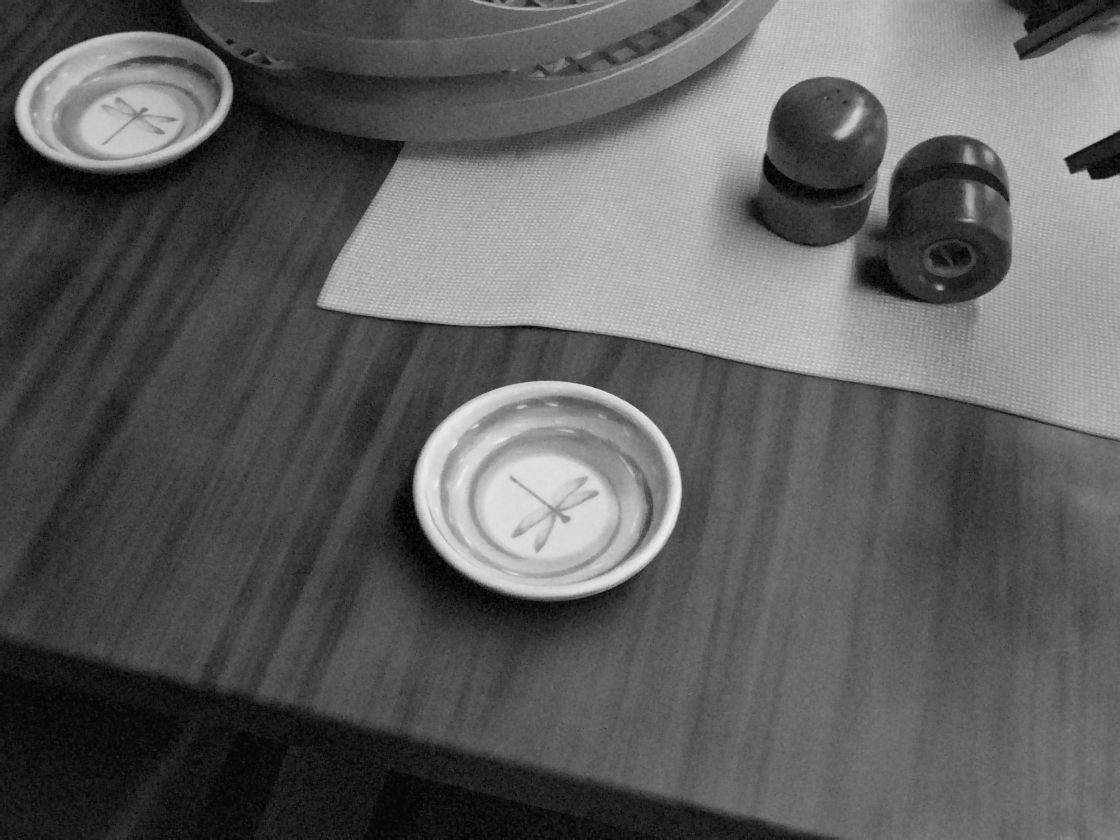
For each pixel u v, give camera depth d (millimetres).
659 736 475
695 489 539
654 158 653
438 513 510
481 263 612
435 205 634
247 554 519
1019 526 529
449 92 623
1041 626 503
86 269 608
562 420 542
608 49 650
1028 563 519
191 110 660
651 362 578
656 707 482
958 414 562
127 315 592
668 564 517
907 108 679
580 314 593
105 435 552
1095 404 565
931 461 548
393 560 518
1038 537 526
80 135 649
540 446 539
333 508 532
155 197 637
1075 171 529
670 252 617
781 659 493
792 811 459
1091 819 458
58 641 496
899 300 600
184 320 590
